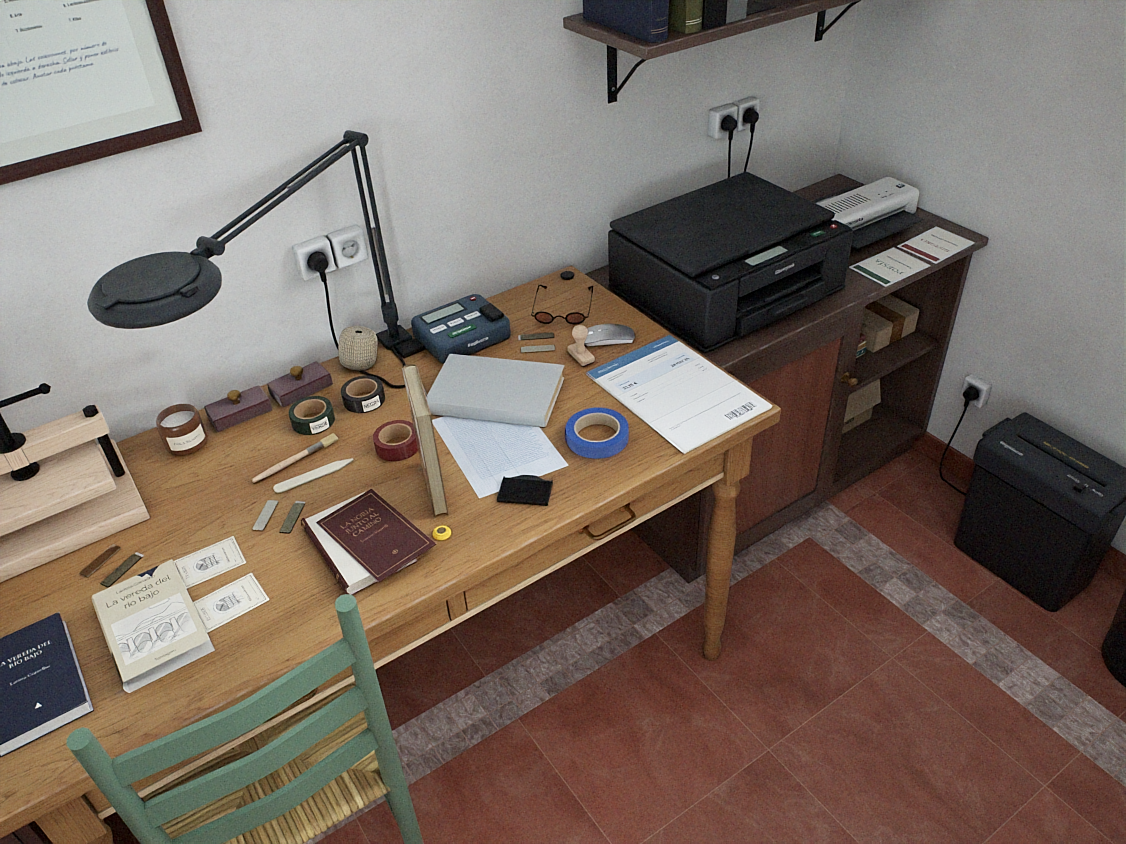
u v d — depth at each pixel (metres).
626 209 2.189
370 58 1.644
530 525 1.486
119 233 1.547
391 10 1.622
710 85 2.143
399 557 1.415
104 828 1.281
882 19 2.248
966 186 2.236
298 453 1.635
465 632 2.265
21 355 1.554
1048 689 2.063
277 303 1.784
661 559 2.422
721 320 1.872
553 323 1.945
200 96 1.511
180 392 1.761
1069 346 2.173
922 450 2.690
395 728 2.064
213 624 1.354
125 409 1.713
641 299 2.020
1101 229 1.996
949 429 2.588
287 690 1.170
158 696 1.261
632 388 1.748
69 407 1.649
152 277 1.349
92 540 1.494
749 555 2.418
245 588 1.406
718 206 2.045
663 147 2.157
